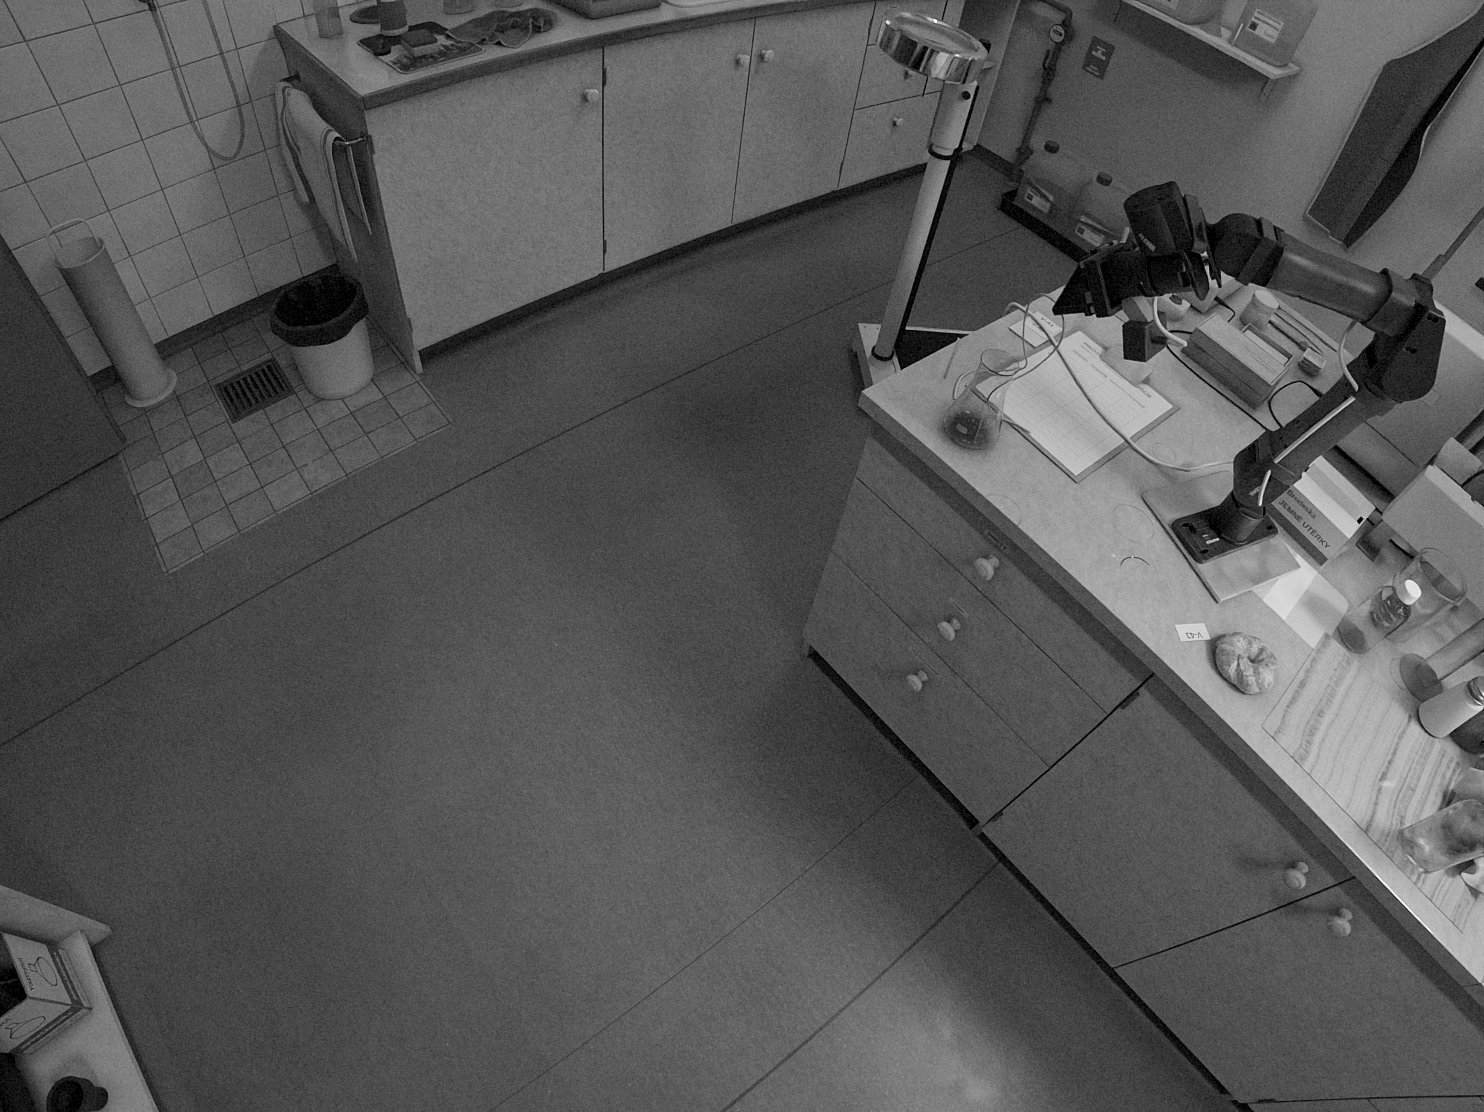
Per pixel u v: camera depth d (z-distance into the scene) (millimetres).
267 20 1746
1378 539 1131
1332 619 1059
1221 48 2118
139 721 1597
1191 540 1085
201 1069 1242
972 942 1542
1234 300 1505
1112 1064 1414
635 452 2163
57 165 1641
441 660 1772
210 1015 1298
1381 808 892
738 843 1618
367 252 2070
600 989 1431
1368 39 1954
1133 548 1088
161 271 2029
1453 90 1846
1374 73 1991
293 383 2197
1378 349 820
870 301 2640
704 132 2263
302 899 1449
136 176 1798
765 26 2092
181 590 1790
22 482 1818
